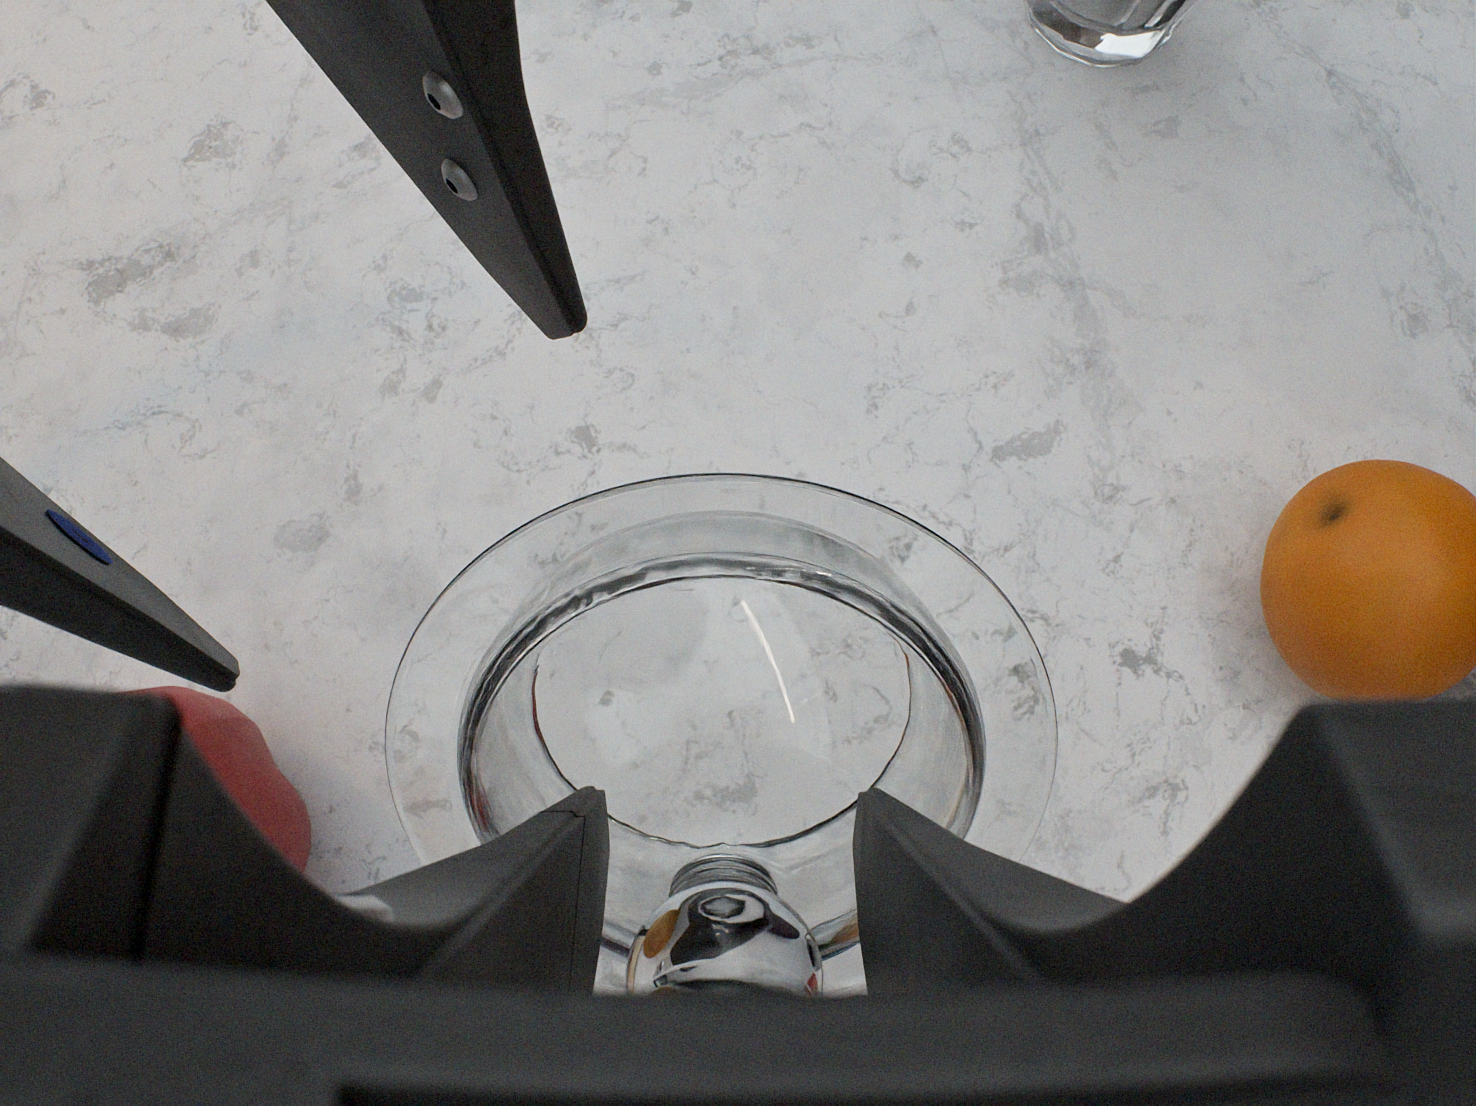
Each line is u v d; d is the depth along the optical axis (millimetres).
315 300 381
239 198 391
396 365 375
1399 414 365
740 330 375
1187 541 357
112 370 377
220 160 395
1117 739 344
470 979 81
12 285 386
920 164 387
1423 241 379
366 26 121
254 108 399
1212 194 384
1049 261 379
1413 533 285
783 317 376
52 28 412
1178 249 379
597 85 397
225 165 394
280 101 400
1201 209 382
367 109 143
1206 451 363
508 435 368
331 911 57
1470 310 373
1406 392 367
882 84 395
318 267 384
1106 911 84
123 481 368
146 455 370
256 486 367
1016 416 367
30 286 386
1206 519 358
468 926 84
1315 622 300
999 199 384
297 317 380
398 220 387
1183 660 348
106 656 355
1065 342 372
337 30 129
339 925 58
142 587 136
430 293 380
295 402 373
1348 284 376
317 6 128
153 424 372
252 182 392
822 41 400
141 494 367
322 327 378
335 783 345
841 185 386
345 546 361
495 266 153
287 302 381
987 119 391
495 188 130
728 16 403
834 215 384
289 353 377
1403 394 366
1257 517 358
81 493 368
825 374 371
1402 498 291
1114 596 353
